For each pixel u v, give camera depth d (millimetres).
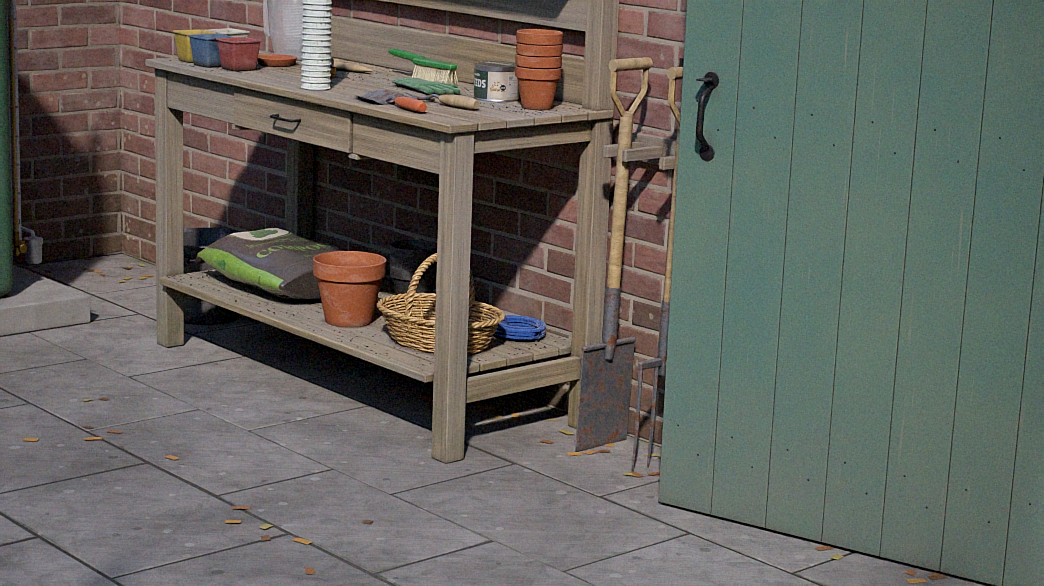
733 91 4358
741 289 4436
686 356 4547
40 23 6685
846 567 4316
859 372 4308
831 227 4284
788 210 4335
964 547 4243
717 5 4343
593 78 5004
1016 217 4047
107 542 4296
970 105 4060
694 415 4564
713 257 4461
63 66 6776
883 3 4126
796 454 4432
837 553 4400
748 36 4314
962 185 4100
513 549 4351
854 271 4272
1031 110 3990
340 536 4386
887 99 4159
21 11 6629
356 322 5301
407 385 5570
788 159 4313
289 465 4853
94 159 6930
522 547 4361
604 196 5087
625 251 5107
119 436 5020
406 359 5011
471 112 4901
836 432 4366
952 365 4184
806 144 4282
